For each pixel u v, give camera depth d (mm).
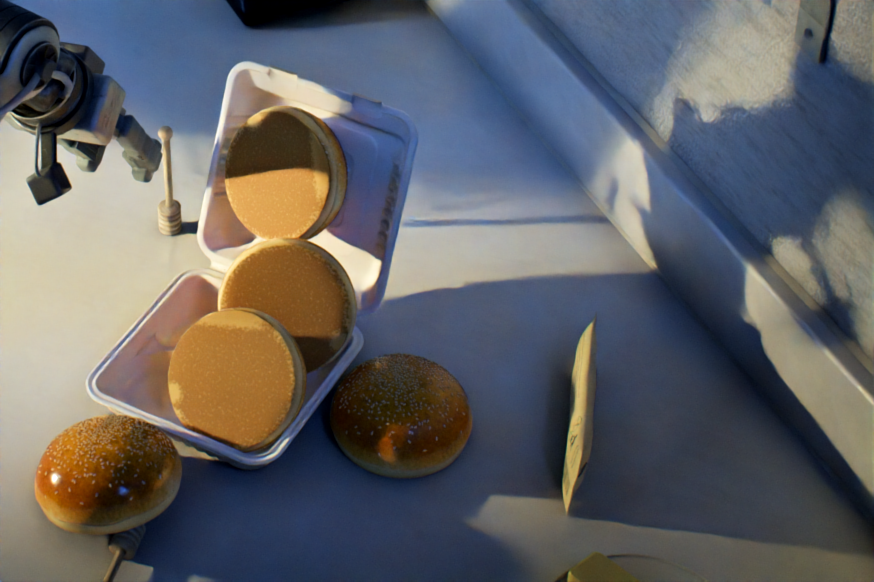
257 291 1678
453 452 1622
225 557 1561
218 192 1771
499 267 1820
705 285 1740
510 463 1634
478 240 1849
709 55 1695
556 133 1935
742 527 1579
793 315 1625
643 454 1640
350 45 2091
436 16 2127
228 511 1597
